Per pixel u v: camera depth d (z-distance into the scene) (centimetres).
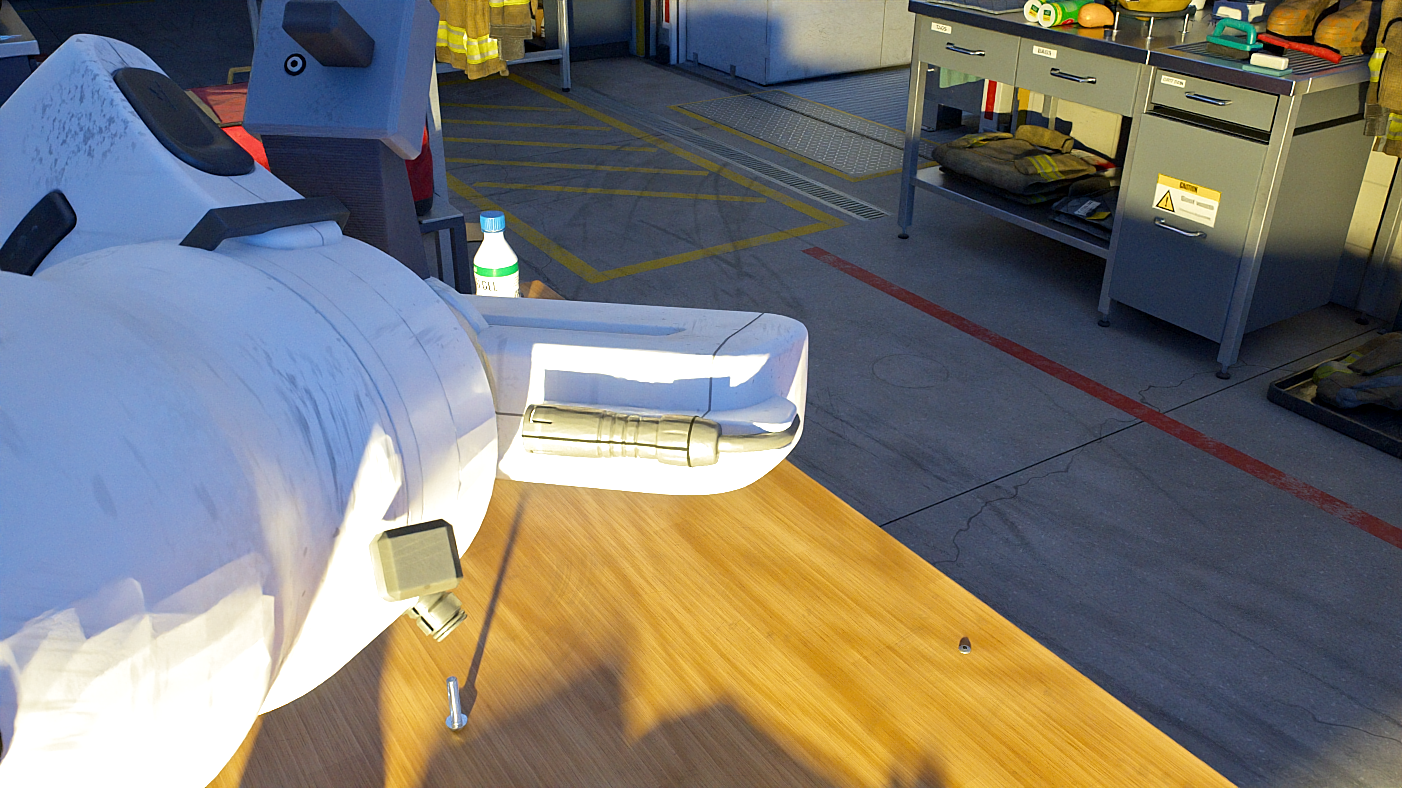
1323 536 260.1
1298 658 223.7
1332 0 330.6
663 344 27.3
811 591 101.2
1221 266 318.3
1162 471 284.2
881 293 381.7
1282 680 218.1
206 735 15.2
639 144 535.6
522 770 82.7
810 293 381.3
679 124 567.2
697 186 480.8
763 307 370.8
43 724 12.2
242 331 18.5
